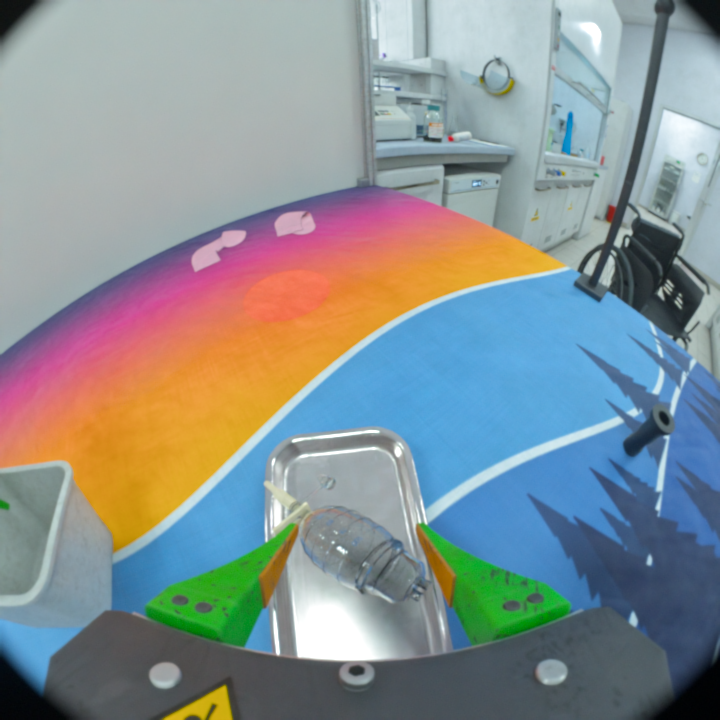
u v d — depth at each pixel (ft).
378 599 0.494
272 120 1.829
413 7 3.111
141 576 0.473
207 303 1.339
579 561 0.473
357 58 1.754
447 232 1.792
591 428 0.753
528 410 0.837
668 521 0.449
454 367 0.985
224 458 0.769
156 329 1.223
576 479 0.644
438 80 4.227
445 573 0.242
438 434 0.810
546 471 0.682
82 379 0.995
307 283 1.396
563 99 5.325
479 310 1.201
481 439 0.785
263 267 1.549
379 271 1.444
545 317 1.158
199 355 1.080
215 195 1.977
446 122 4.989
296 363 1.031
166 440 0.802
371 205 2.214
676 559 0.356
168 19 0.805
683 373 0.840
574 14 1.881
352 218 2.005
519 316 1.166
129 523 0.580
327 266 1.505
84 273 1.570
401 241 1.692
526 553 0.529
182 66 1.128
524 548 0.540
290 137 2.016
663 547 0.401
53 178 1.012
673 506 0.475
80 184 1.193
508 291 1.301
